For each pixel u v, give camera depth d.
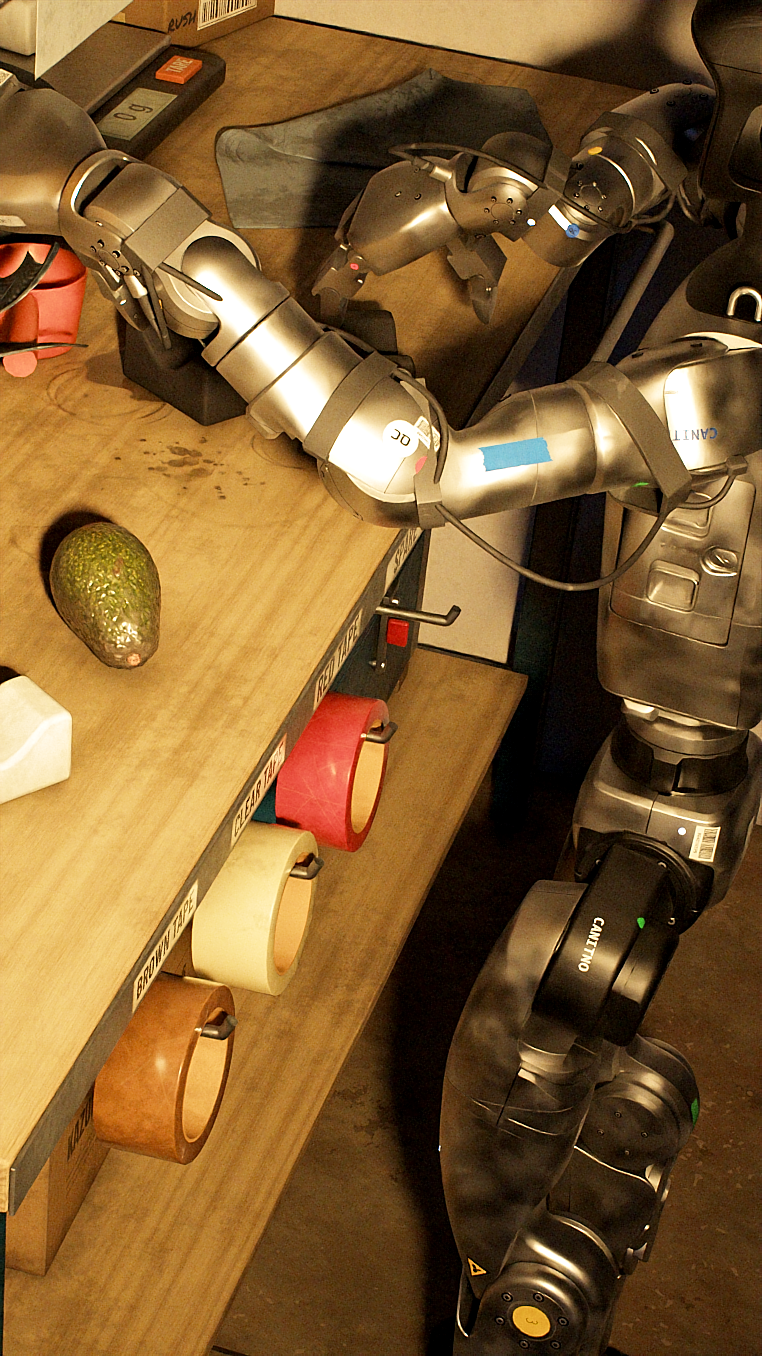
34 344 1.836
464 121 2.487
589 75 2.711
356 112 2.446
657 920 1.824
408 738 2.807
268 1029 2.397
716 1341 2.430
